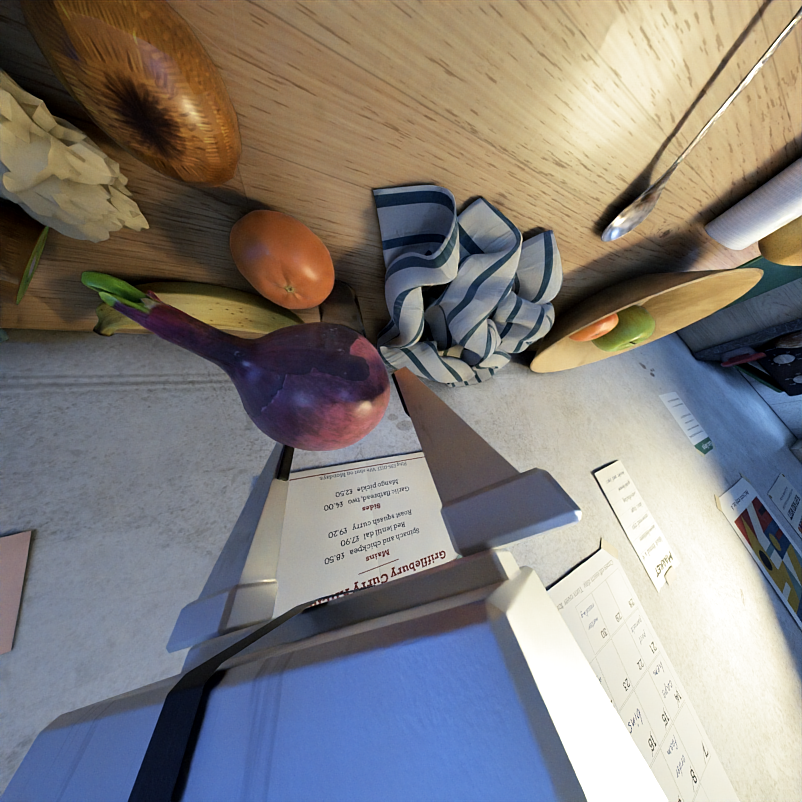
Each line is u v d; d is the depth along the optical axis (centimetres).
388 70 9.4
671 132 13.6
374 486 23.3
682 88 11.8
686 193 17.8
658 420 55.7
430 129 11.4
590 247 21.3
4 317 16.6
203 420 20.2
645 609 30.3
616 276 26.6
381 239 16.5
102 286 5.4
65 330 18.8
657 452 49.0
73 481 15.9
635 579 31.8
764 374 99.7
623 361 62.7
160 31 6.9
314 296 15.0
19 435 15.8
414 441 27.4
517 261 17.8
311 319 23.4
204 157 9.1
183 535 16.8
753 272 21.7
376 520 22.1
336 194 13.3
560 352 42.1
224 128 8.9
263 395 7.4
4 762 11.2
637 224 18.9
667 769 22.9
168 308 6.2
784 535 55.6
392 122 10.9
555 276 19.8
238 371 7.4
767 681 33.4
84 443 16.8
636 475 42.4
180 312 6.4
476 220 15.9
